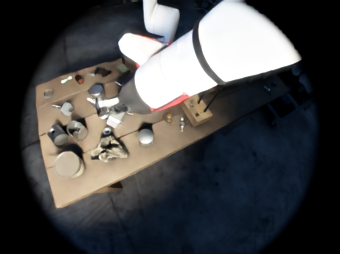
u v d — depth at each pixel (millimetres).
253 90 777
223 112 664
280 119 1566
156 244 1027
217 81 130
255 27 76
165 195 1200
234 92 737
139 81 177
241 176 1389
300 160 1615
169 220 1121
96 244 948
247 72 105
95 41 1880
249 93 758
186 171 1319
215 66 116
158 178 1250
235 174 1387
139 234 1039
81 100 564
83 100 566
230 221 1189
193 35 114
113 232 1012
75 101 558
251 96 751
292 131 1797
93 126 527
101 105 211
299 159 1618
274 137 1683
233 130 1609
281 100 1726
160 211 1140
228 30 91
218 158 1430
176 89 159
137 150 518
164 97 174
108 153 458
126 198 1137
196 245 1066
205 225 1146
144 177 1233
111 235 999
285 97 1661
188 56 126
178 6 2849
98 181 451
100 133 521
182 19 2556
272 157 1551
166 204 1171
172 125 588
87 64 1666
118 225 1040
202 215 1178
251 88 781
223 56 106
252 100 739
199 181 1300
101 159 457
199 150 1431
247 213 1240
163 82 158
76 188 429
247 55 93
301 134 1815
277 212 1283
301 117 1975
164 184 1237
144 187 1199
